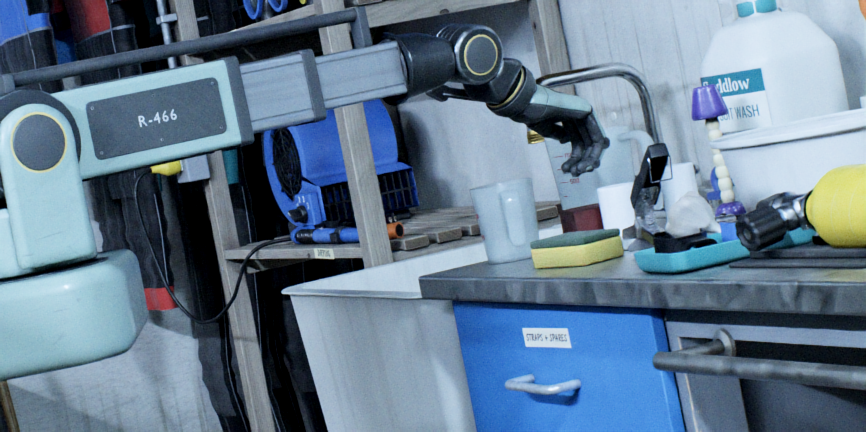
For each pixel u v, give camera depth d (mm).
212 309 4299
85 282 1932
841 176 1827
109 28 4085
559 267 2288
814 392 2122
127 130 2066
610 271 2145
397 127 4016
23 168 1964
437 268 3174
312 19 2226
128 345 1962
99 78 4170
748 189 2243
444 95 2389
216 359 4292
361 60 2222
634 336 2102
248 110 2133
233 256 3818
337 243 3409
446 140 3843
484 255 3205
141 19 4466
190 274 4383
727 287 1874
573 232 2342
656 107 3018
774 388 2106
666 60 3074
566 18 3336
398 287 3148
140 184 4038
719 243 1999
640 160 3196
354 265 4163
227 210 3879
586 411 2229
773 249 1934
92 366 4456
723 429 2066
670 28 3048
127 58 2118
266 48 3943
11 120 1964
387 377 2776
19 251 1961
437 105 3853
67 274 1937
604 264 2228
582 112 2375
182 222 4386
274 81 2160
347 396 2935
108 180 4234
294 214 3688
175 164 3853
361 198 3194
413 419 2726
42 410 4410
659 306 1994
